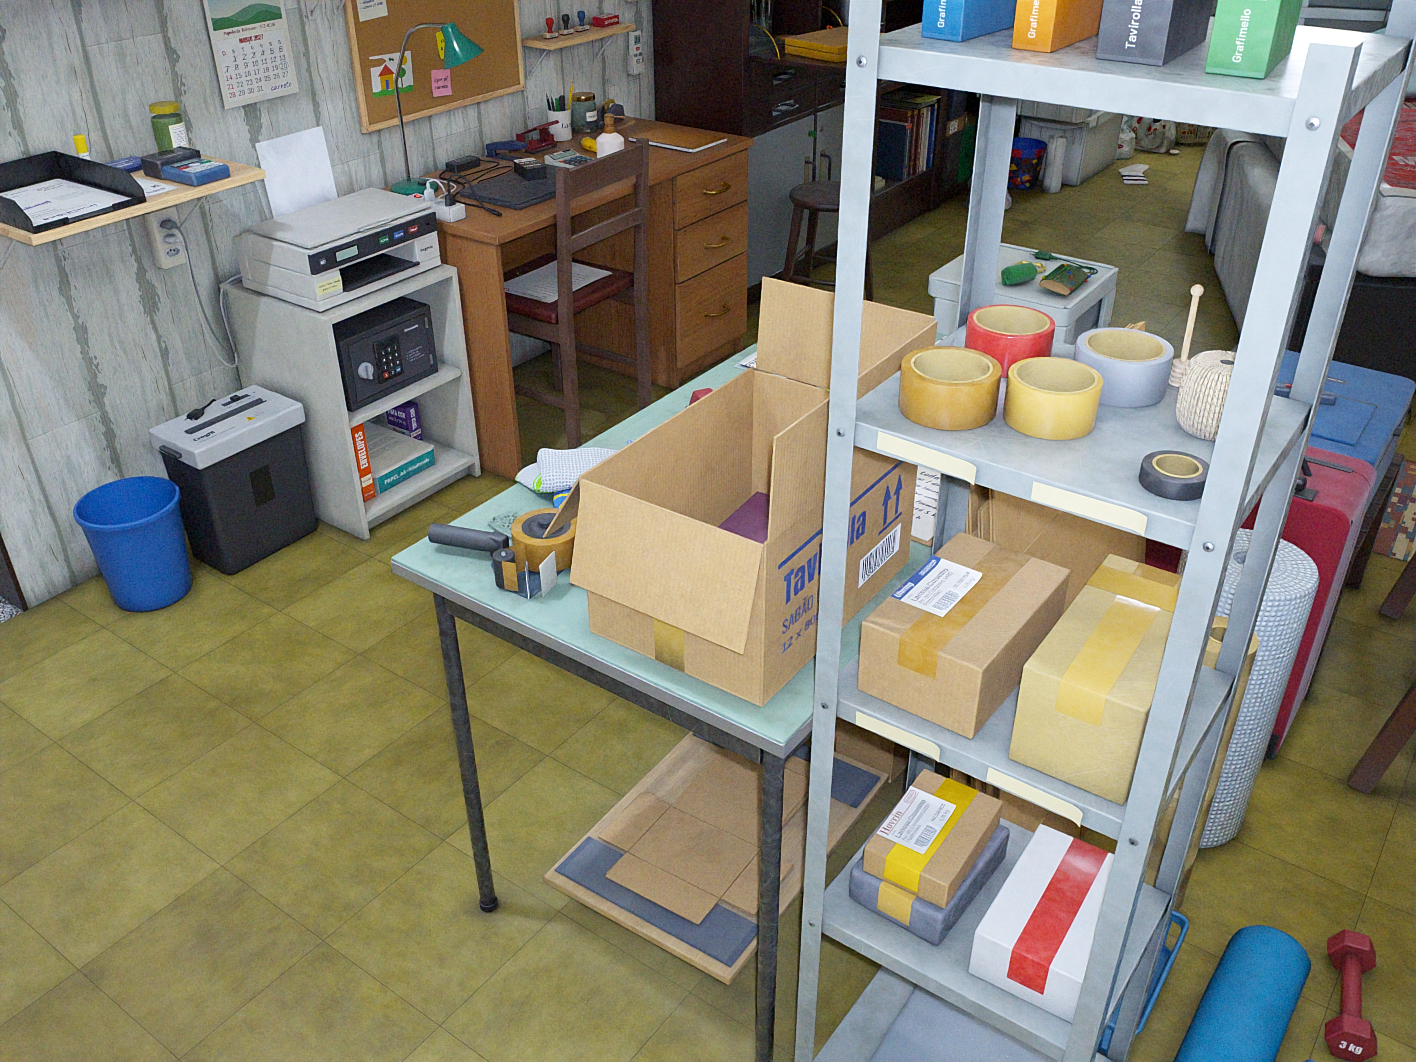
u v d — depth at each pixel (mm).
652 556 1504
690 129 4073
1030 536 1863
